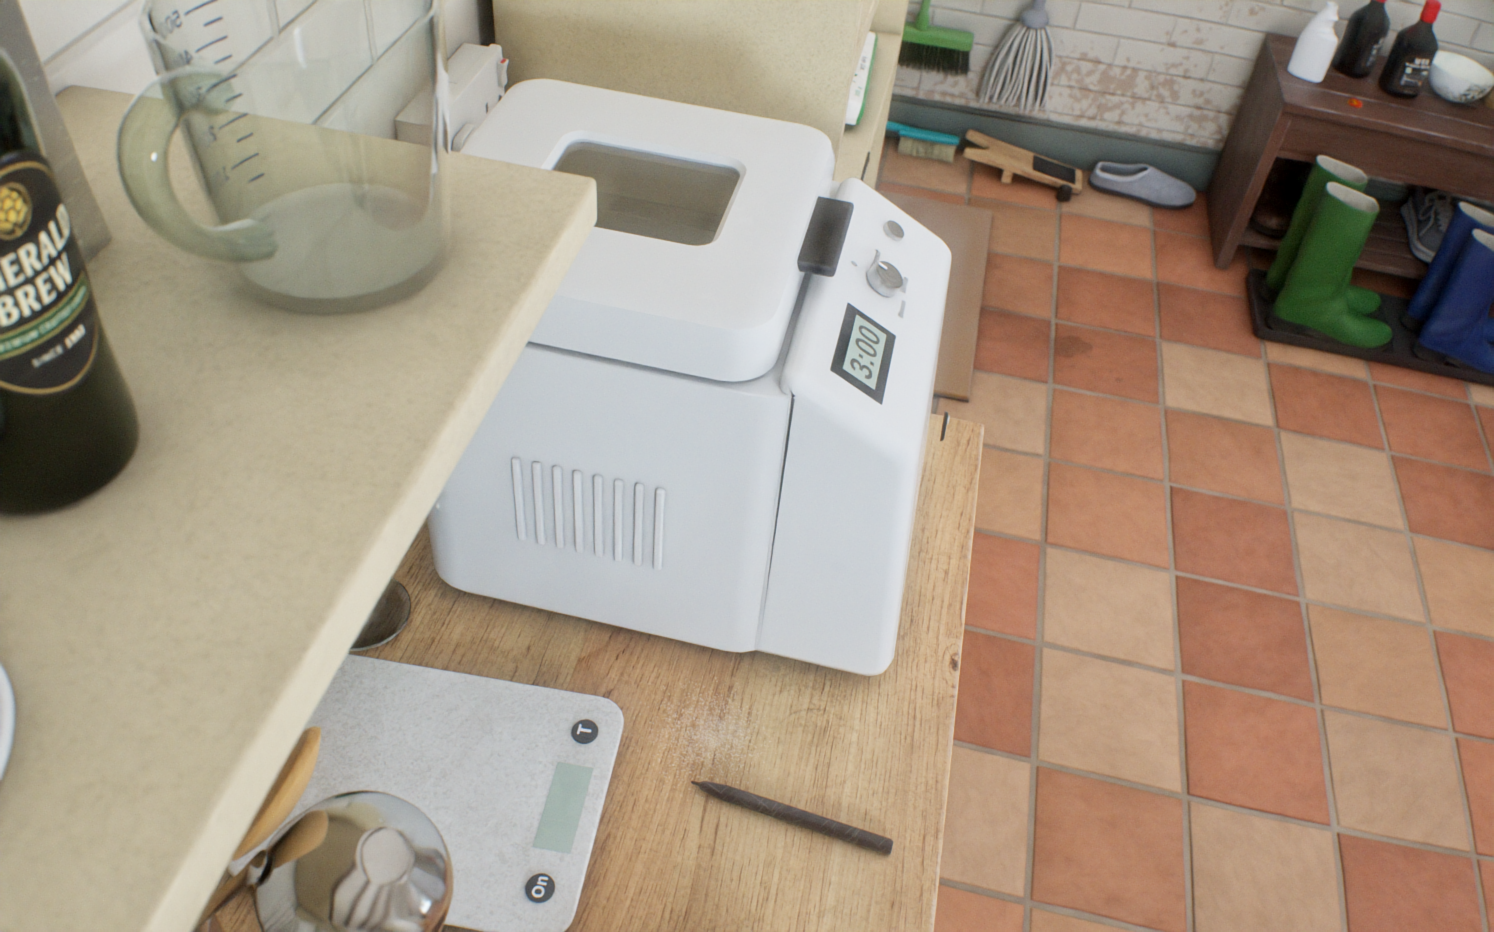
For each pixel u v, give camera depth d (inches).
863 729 32.73
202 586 13.88
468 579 34.16
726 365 26.43
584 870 28.55
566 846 28.92
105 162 20.20
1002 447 93.61
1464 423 99.84
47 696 12.65
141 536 14.35
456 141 37.55
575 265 26.94
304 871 18.86
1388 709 77.73
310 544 14.45
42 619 13.36
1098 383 100.17
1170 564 85.95
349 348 17.12
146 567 14.02
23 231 12.28
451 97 37.33
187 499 14.83
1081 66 118.68
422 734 30.88
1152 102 119.50
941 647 34.95
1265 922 66.42
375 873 19.17
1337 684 78.97
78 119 21.18
